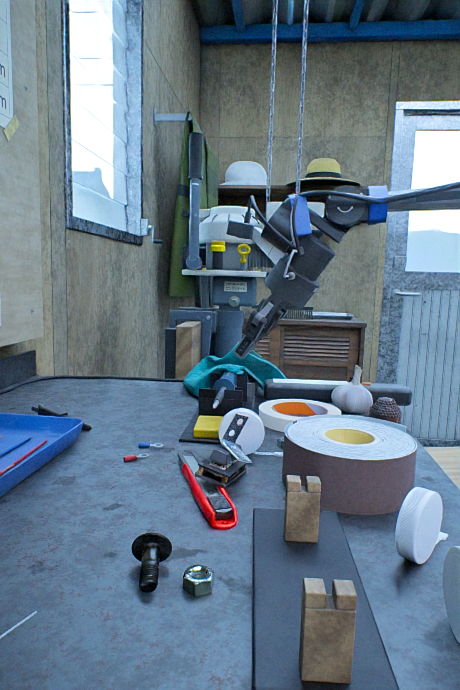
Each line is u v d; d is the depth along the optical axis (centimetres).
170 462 52.4
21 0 78.8
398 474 42.2
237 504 43.2
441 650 26.7
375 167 263.5
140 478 48.1
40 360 99.3
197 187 120.0
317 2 243.6
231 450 46.4
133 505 42.5
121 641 26.7
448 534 39.1
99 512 41.1
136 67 156.5
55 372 106.3
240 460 45.4
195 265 122.4
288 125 265.3
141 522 39.6
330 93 260.8
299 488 34.5
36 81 84.6
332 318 255.3
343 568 32.0
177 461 52.7
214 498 41.5
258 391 86.1
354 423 51.4
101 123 137.6
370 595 31.2
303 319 251.2
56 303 105.4
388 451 43.3
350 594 22.3
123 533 37.8
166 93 193.0
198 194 120.5
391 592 31.6
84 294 120.3
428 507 34.1
